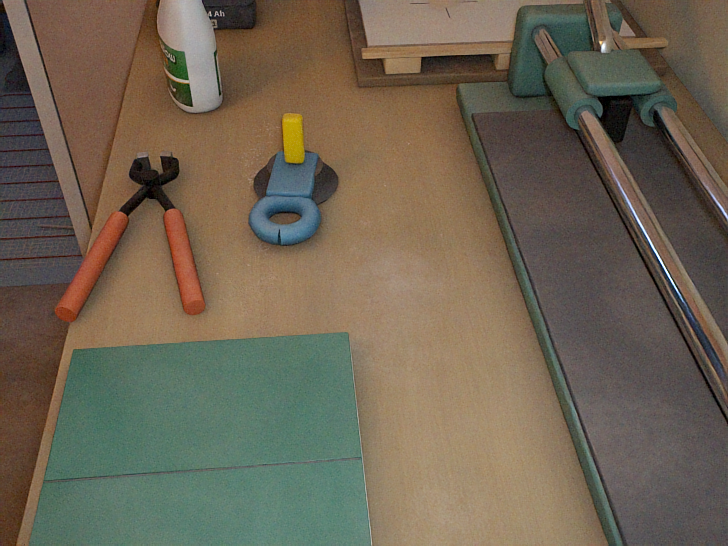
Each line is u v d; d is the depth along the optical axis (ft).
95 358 1.870
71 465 1.657
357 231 2.297
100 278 2.145
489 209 2.376
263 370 1.848
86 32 3.651
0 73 8.142
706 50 2.832
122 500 1.598
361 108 2.783
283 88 2.878
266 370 1.848
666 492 1.562
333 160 2.553
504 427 1.800
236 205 2.380
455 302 2.089
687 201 2.241
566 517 1.637
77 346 1.966
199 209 2.365
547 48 2.393
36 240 6.248
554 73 2.272
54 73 3.774
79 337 1.988
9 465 4.756
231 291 2.112
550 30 2.508
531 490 1.682
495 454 1.747
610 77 2.158
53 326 5.583
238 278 2.149
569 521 1.630
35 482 1.686
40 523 1.560
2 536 4.422
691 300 1.608
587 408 1.710
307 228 2.215
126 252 2.222
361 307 2.073
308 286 2.129
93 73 3.792
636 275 2.017
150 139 2.632
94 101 3.893
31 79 3.770
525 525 1.623
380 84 2.883
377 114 2.755
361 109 2.778
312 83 2.905
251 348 1.897
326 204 2.387
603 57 2.239
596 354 1.822
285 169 2.382
